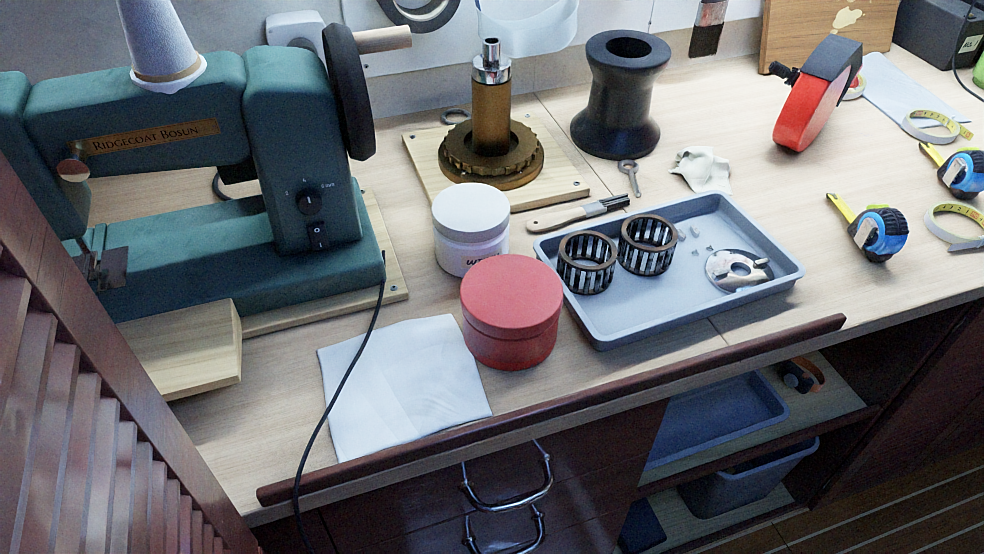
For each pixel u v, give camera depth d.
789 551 1.418
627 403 0.671
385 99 1.014
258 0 0.850
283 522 0.647
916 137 1.004
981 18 1.107
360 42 0.624
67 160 0.561
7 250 0.248
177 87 0.572
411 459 0.600
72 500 0.257
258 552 0.547
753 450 1.039
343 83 0.601
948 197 0.901
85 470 0.269
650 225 0.844
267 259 0.728
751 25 1.158
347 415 0.637
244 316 0.713
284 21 0.847
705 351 0.703
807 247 0.824
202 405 0.648
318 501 0.595
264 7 0.859
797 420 1.109
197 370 0.618
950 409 1.202
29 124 0.550
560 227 0.848
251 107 0.592
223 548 0.447
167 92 0.572
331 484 0.582
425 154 0.938
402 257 0.804
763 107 1.069
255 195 0.811
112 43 0.826
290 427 0.631
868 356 1.102
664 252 0.752
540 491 0.712
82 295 0.308
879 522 1.466
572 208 0.876
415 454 0.596
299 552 0.704
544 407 0.625
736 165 0.951
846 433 1.198
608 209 0.869
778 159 0.963
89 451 0.277
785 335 0.692
